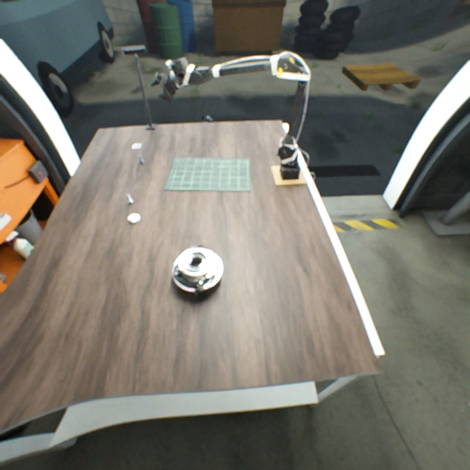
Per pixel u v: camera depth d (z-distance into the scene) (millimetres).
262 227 1189
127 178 1428
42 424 1428
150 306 934
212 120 3663
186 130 1783
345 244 2229
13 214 1505
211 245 1119
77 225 1195
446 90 1891
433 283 1968
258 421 1393
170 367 799
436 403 1485
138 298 955
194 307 933
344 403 1447
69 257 1073
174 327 884
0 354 833
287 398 1276
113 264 1053
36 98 1647
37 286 980
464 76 1816
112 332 868
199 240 1137
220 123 1851
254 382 772
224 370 795
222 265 1051
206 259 944
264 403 1262
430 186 2333
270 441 1337
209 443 1331
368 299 1887
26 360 813
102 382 764
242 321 899
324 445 1335
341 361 808
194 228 1184
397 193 2416
